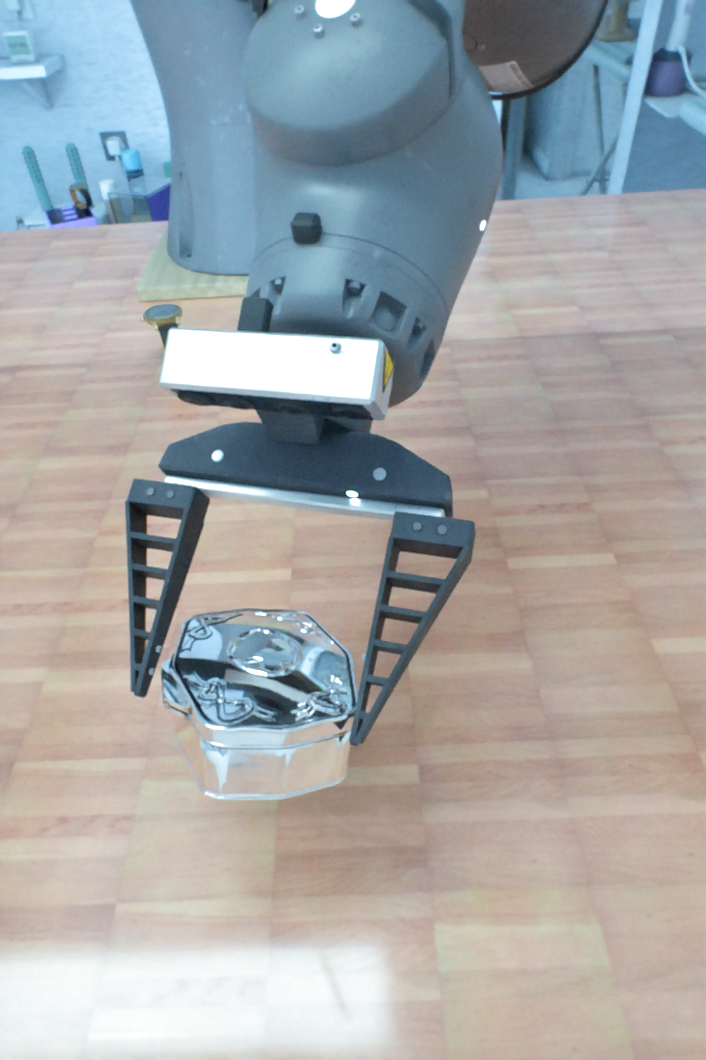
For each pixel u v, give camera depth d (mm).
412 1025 291
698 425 592
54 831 360
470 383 661
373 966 308
